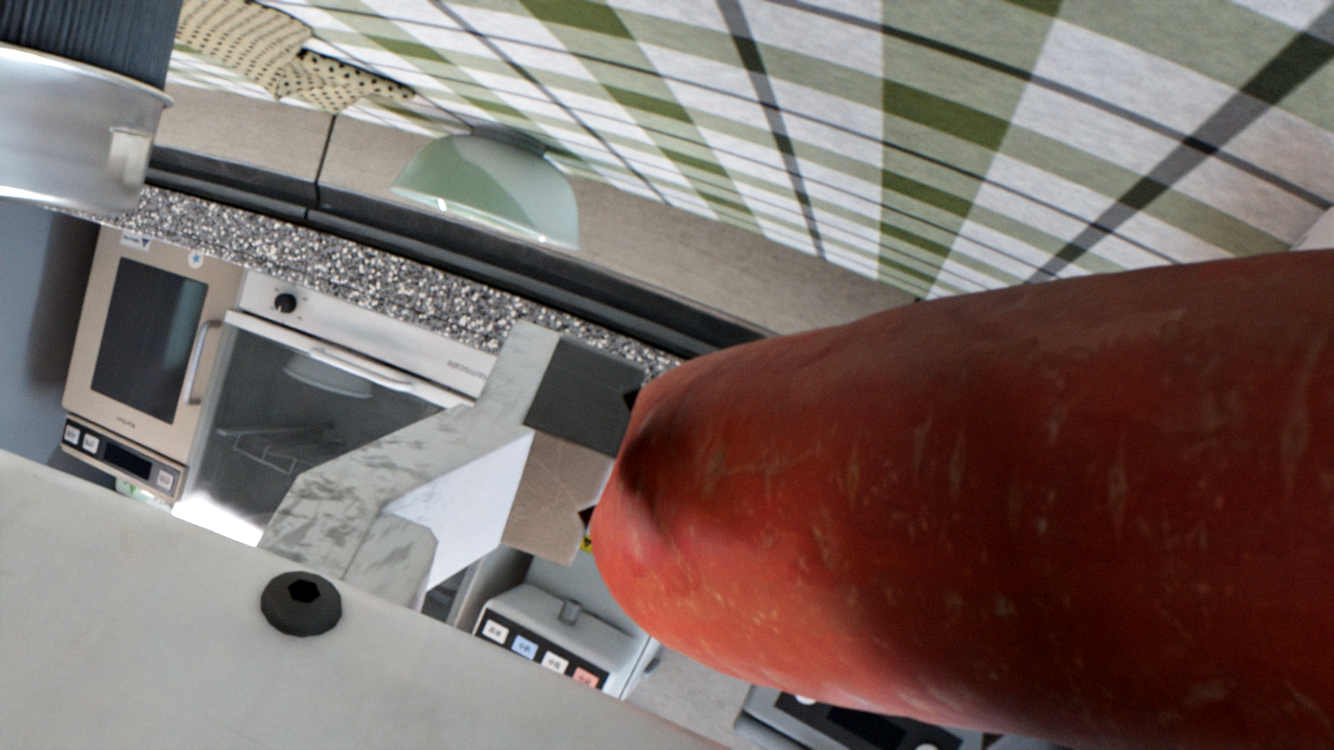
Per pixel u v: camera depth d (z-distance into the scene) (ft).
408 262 2.506
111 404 4.652
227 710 0.216
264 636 0.224
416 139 2.451
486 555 3.512
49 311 5.033
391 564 0.260
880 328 0.204
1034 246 0.768
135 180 0.835
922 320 0.189
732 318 2.048
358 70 1.406
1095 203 0.553
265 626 0.225
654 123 1.067
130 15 0.705
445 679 0.213
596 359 0.296
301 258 2.716
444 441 0.283
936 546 0.175
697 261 2.065
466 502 0.296
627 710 0.207
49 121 0.705
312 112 2.627
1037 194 0.614
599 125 1.223
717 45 0.663
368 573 0.259
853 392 0.202
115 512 0.250
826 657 0.236
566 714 0.206
